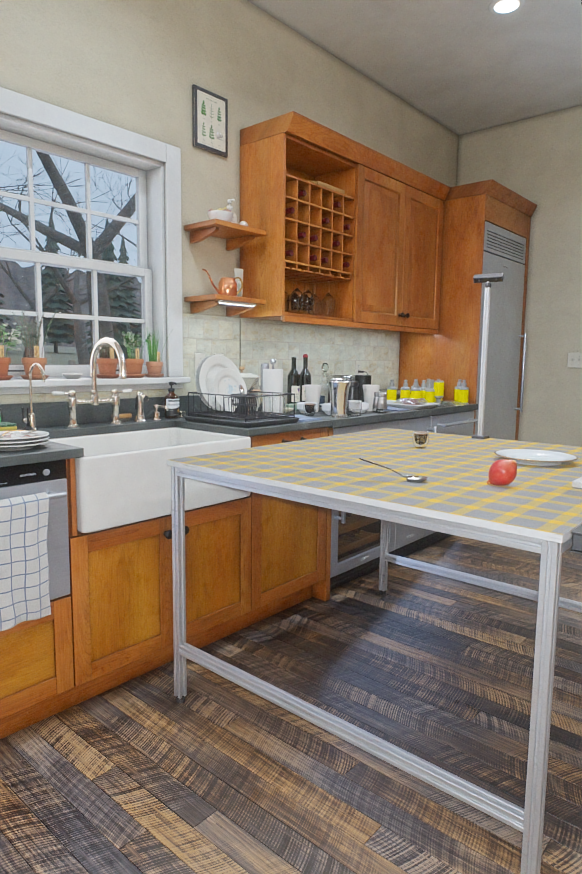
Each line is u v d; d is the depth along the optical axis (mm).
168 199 2795
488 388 4248
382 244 3607
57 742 1872
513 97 4161
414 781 1717
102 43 2503
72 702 2065
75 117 2423
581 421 4446
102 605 2032
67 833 1515
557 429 4564
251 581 2571
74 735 1908
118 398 2575
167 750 1840
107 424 2557
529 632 2674
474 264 4025
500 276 2541
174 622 2066
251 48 3123
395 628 2698
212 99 2939
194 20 2839
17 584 1736
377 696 2150
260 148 3024
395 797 1653
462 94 4123
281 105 3325
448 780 1412
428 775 1443
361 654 2456
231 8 3000
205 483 2275
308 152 3142
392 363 4401
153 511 2104
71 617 1939
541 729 1252
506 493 1549
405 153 4308
